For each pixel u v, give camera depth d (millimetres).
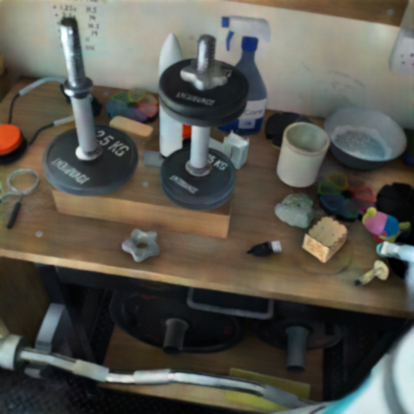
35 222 878
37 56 1165
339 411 276
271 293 826
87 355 1258
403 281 854
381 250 676
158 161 981
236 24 875
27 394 1507
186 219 859
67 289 1010
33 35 1119
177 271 834
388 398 200
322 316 914
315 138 973
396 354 204
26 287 1491
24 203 905
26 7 1064
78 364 956
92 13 1055
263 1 967
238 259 859
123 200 843
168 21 1050
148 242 856
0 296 1316
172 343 1246
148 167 898
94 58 1149
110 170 816
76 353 1230
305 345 1283
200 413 1512
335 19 993
